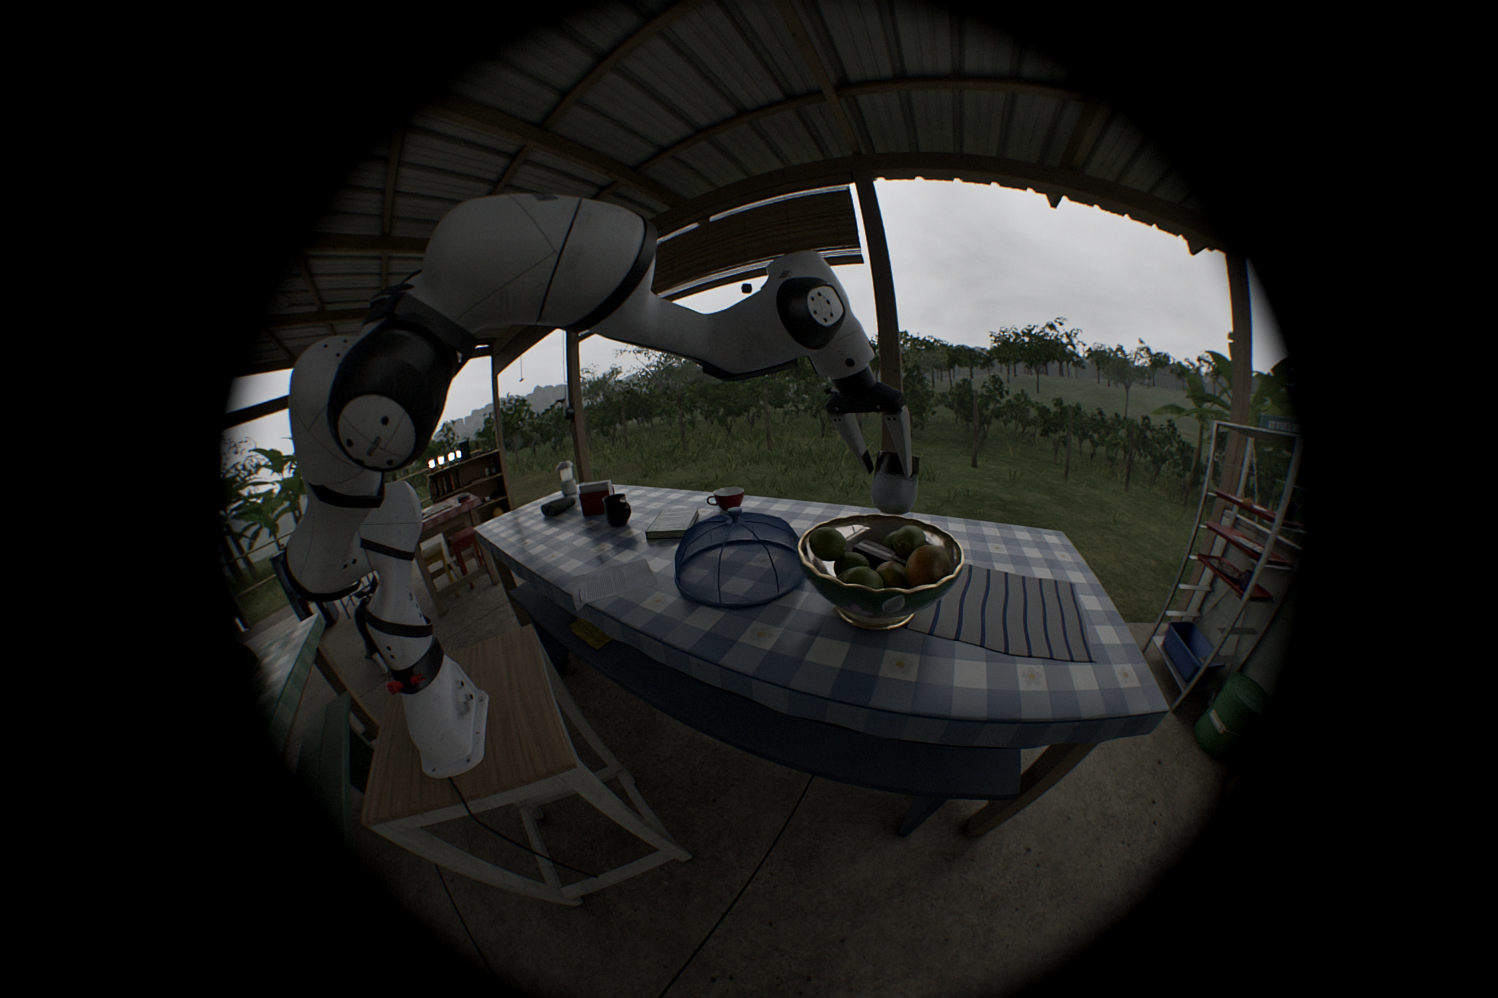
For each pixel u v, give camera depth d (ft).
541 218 0.321
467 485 8.999
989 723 0.993
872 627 1.720
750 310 1.000
